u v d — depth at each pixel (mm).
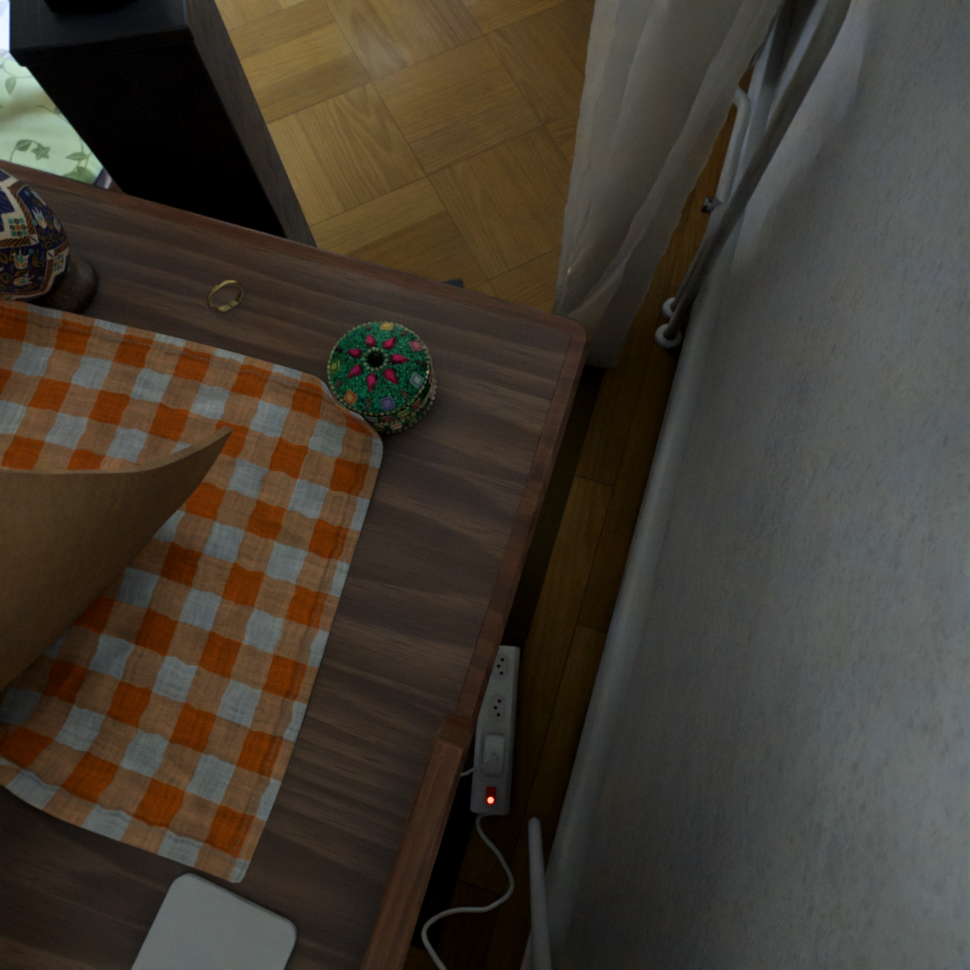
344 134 1336
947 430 321
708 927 420
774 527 516
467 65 1383
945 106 434
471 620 343
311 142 1330
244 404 374
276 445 367
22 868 312
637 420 1170
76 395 375
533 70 1379
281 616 342
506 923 960
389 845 314
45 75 419
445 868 980
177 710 329
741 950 370
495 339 386
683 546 805
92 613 342
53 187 415
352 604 345
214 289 371
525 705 1041
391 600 345
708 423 873
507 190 1299
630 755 756
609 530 1116
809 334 571
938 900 239
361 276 397
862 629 344
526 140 1331
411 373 348
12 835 316
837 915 294
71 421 371
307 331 387
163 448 367
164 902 305
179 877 307
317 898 308
